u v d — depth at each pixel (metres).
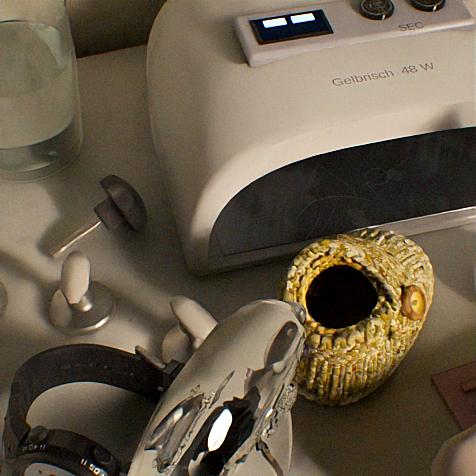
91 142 0.538
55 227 0.496
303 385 0.420
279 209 0.493
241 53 0.456
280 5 0.473
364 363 0.405
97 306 0.452
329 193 0.500
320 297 0.456
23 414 0.390
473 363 0.432
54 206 0.506
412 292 0.394
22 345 0.447
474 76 0.436
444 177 0.506
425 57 0.443
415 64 0.440
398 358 0.427
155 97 0.502
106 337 0.449
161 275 0.473
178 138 0.464
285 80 0.437
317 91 0.429
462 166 0.512
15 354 0.443
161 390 0.413
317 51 0.448
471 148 0.521
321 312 0.450
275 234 0.482
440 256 0.478
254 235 0.481
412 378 0.431
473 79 0.434
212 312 0.457
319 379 0.410
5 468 0.366
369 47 0.449
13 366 0.439
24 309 0.461
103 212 0.477
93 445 0.356
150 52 0.522
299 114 0.421
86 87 0.571
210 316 0.421
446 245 0.483
